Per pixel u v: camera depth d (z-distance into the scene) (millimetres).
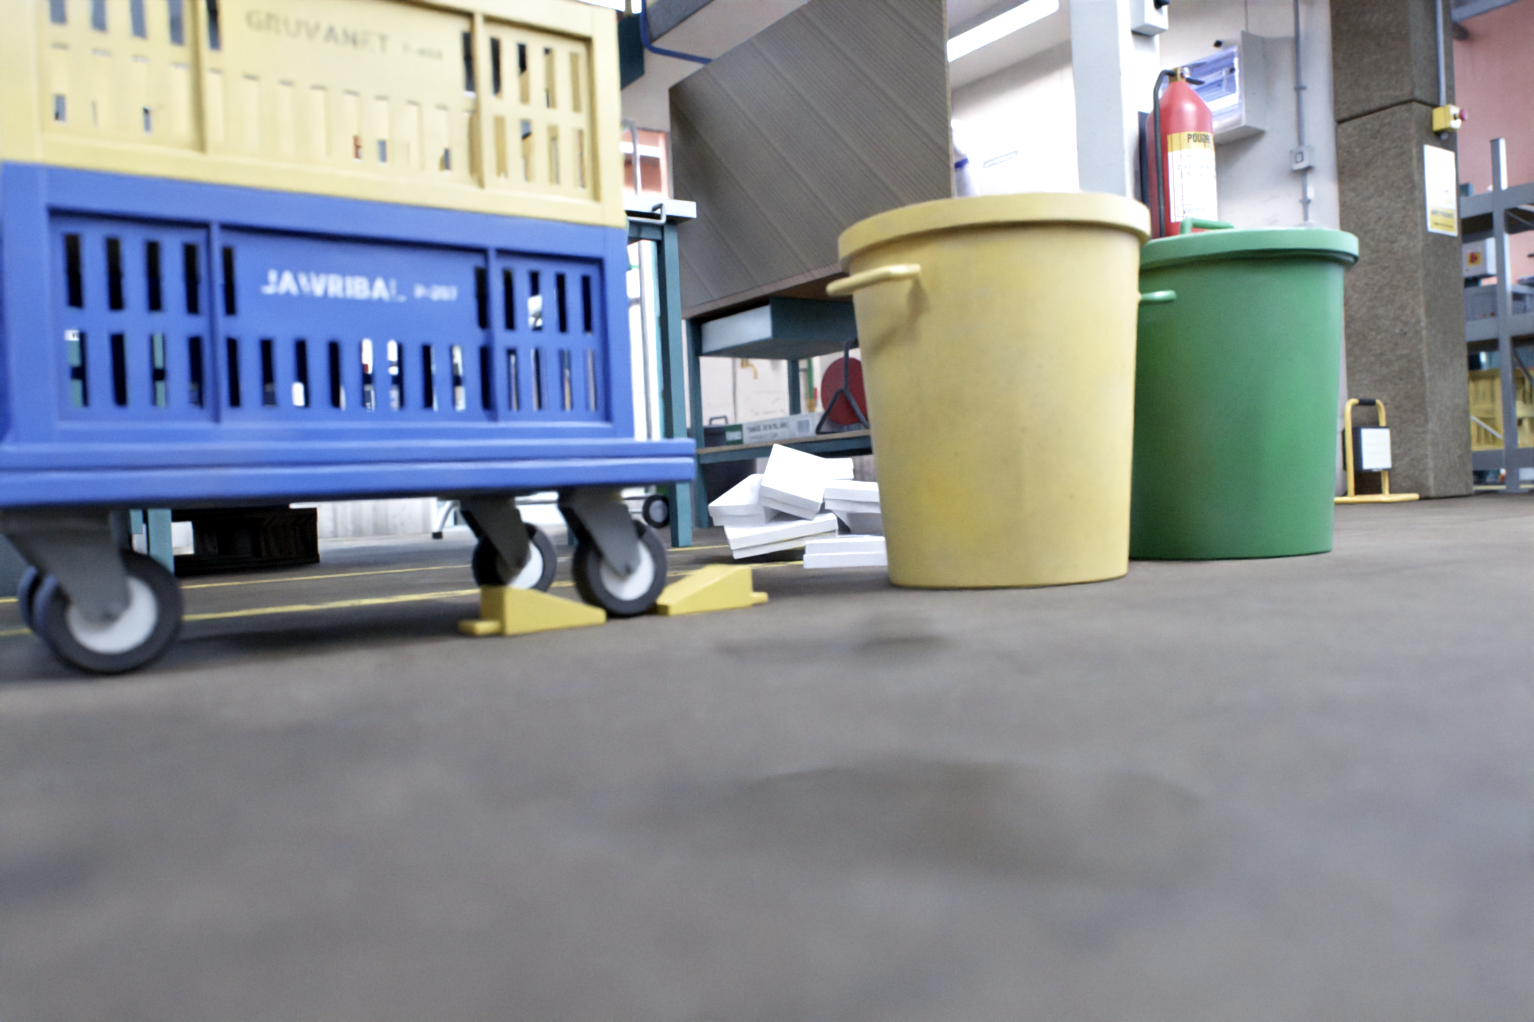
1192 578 1279
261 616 1372
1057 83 4996
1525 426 4491
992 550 1261
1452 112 3785
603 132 1091
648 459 1083
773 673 737
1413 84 3761
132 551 884
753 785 453
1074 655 752
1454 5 11490
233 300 1213
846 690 660
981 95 5358
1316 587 1115
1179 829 370
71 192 837
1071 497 1258
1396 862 329
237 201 903
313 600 1600
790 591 1365
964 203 1223
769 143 4119
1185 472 1541
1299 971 260
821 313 4354
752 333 4359
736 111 4278
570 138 1081
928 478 1288
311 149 944
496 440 1023
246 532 3311
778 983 267
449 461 973
